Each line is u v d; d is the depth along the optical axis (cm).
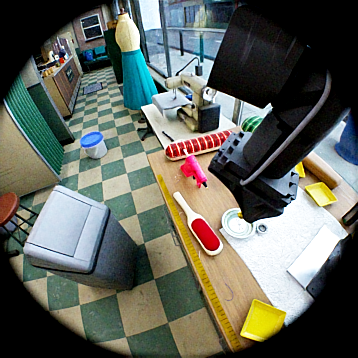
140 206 163.7
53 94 286.7
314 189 52.9
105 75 549.6
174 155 67.2
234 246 44.4
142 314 102.6
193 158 55.8
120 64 420.1
